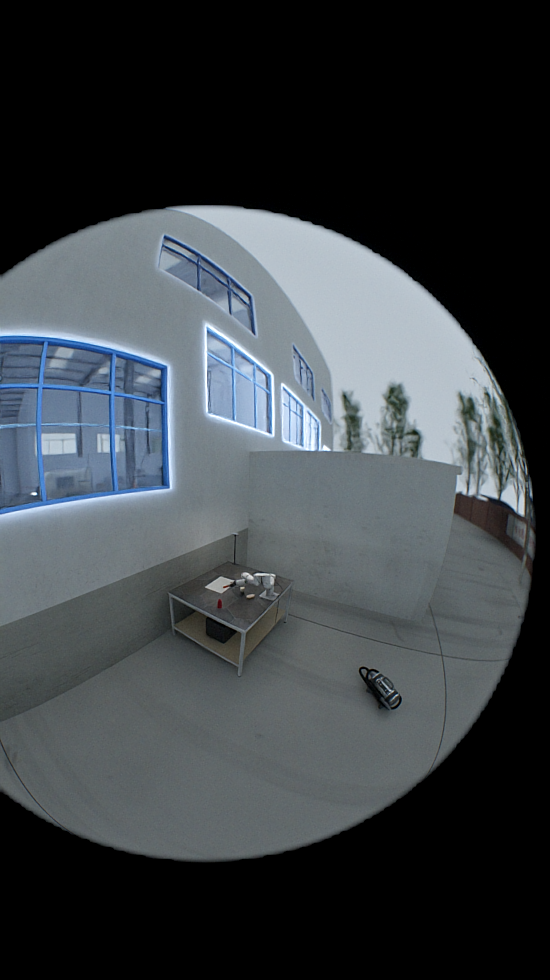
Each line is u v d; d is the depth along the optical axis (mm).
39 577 1787
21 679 1612
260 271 3601
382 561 3204
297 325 5973
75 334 1477
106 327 1684
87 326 1528
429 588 2664
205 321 2715
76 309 1345
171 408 2661
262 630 2999
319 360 8724
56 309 1190
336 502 3550
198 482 3335
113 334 1777
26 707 1608
